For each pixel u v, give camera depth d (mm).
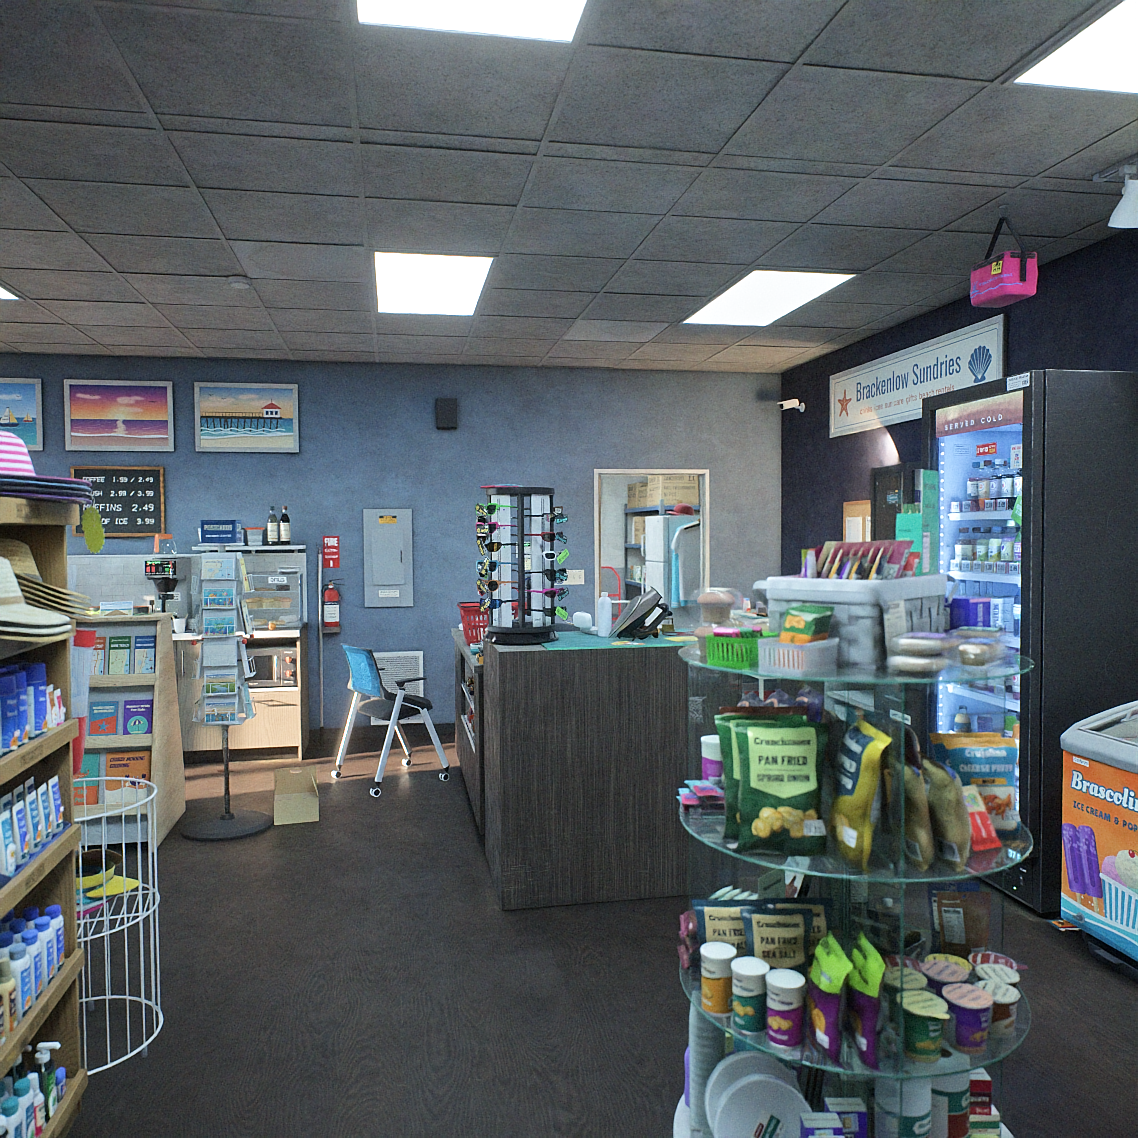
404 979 3183
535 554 3882
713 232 3961
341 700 6900
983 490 4047
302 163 3191
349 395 6836
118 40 2387
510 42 2402
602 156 3144
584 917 3684
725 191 3480
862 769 1835
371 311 5291
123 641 4687
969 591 4303
